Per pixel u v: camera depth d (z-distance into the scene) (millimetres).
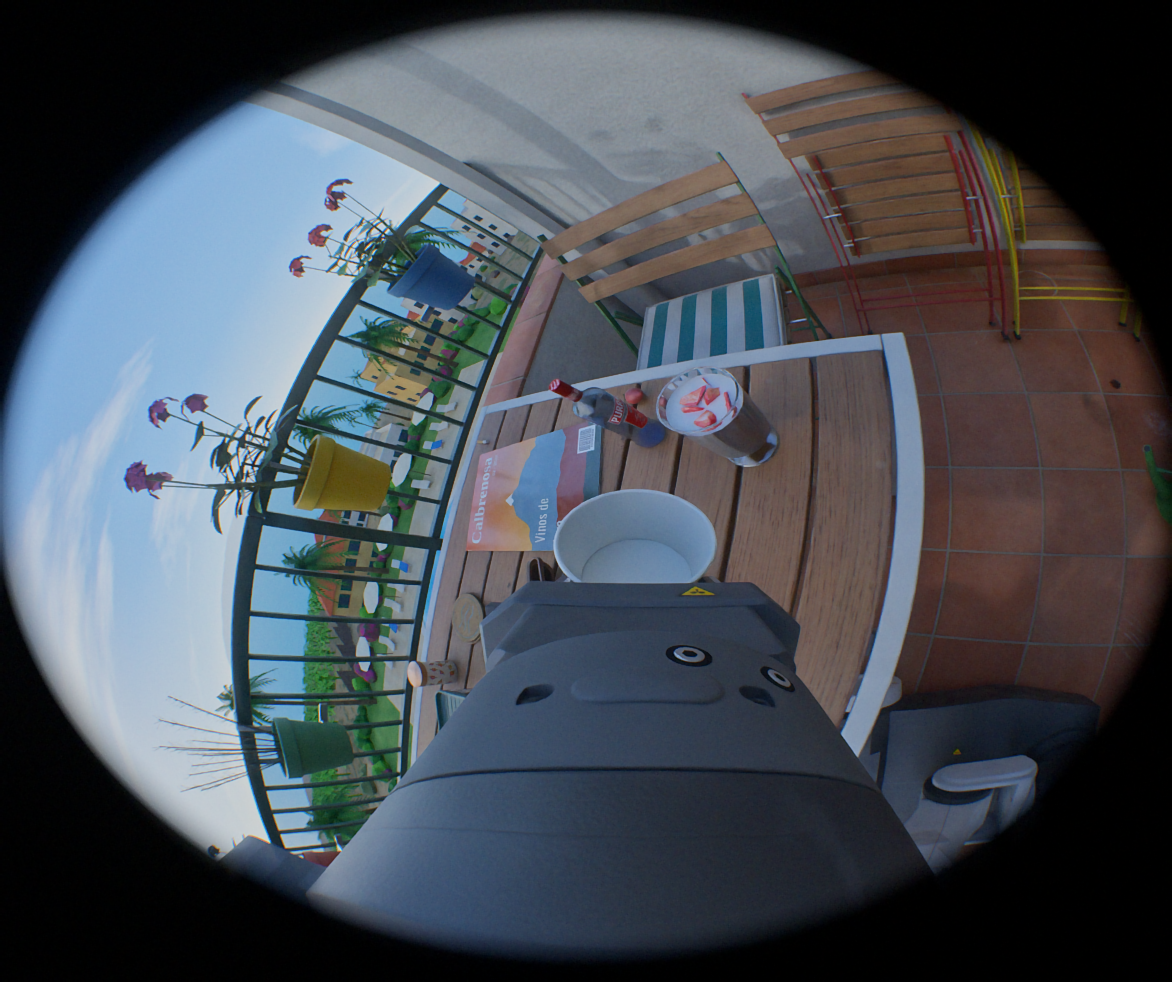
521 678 60
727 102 426
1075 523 451
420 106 471
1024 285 556
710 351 715
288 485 515
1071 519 461
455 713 60
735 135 533
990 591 570
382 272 656
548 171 758
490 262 856
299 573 585
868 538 262
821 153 450
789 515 313
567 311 975
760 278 677
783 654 86
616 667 57
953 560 656
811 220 775
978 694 441
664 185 477
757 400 364
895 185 448
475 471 681
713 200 798
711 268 1128
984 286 655
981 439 663
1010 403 613
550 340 937
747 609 120
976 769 288
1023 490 567
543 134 609
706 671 55
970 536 641
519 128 586
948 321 746
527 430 610
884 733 495
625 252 646
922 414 784
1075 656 353
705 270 1146
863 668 712
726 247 556
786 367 350
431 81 383
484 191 648
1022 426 586
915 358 813
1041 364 546
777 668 63
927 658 619
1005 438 617
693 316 767
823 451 307
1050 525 500
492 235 843
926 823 233
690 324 767
